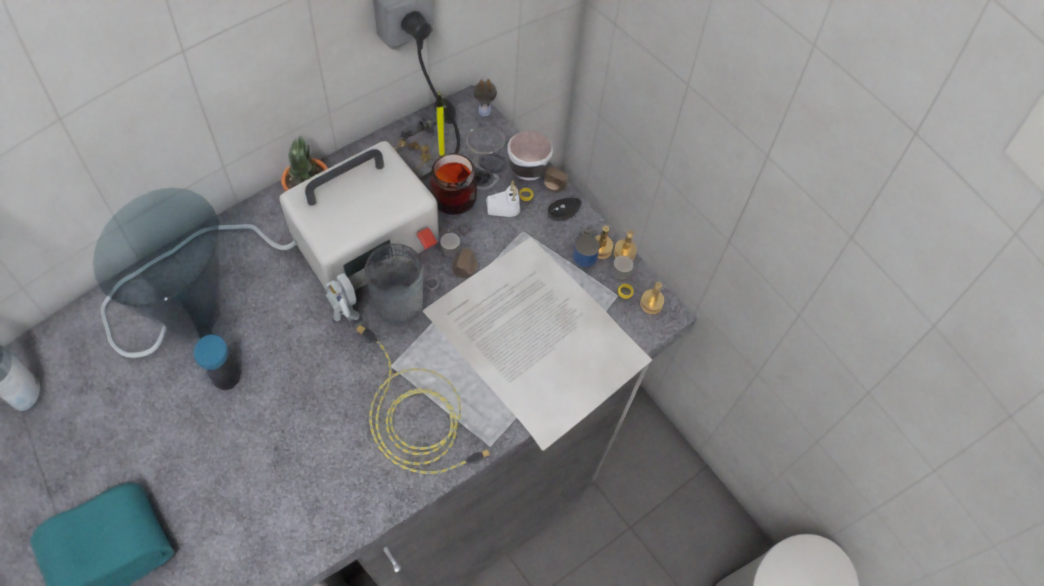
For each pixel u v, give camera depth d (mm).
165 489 951
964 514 1134
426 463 995
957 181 872
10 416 984
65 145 889
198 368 1052
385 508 961
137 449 978
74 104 854
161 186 1072
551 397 1053
